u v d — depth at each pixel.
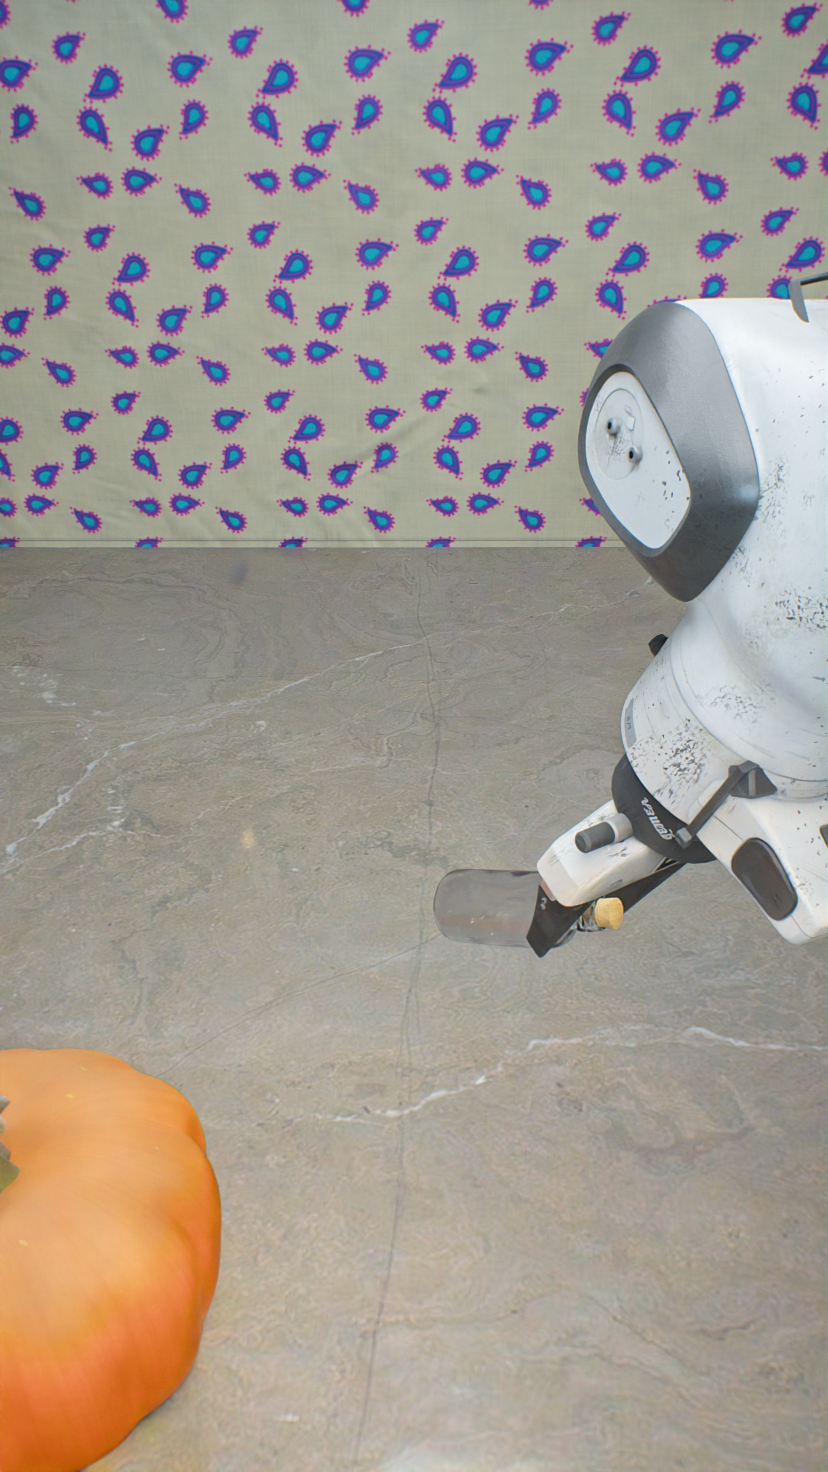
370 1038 0.859
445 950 0.931
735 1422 0.633
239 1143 0.789
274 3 1.265
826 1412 0.636
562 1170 0.762
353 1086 0.824
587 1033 0.856
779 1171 0.757
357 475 1.507
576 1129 0.788
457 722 1.200
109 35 1.292
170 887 1.005
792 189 1.312
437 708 1.223
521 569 1.482
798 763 0.476
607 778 1.111
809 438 0.427
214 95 1.312
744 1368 0.656
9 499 1.560
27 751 1.184
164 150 1.342
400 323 1.413
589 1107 0.802
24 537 1.585
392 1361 0.665
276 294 1.408
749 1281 0.697
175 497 1.540
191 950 0.941
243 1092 0.823
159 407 1.485
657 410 0.458
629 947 0.926
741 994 0.882
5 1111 0.640
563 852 0.564
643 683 0.522
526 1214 0.737
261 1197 0.754
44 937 0.960
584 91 1.282
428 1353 0.668
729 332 0.462
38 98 1.327
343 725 1.203
